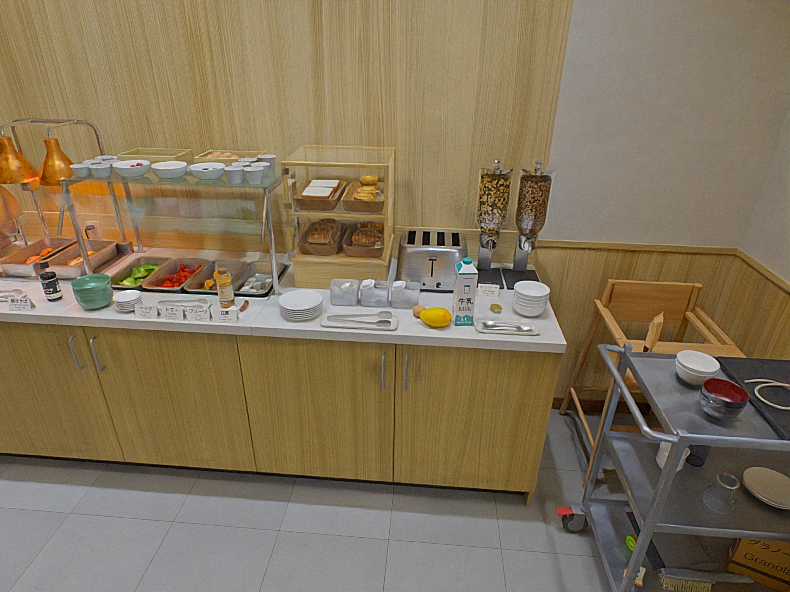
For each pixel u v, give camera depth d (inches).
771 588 66.49
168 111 86.64
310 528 81.35
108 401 81.80
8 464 92.54
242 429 82.20
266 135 87.13
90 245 93.34
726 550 71.40
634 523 75.10
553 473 92.50
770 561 65.06
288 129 86.36
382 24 77.87
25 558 75.98
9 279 83.66
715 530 57.78
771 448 51.78
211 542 78.84
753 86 77.62
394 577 74.13
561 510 80.01
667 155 83.27
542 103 81.16
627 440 71.57
